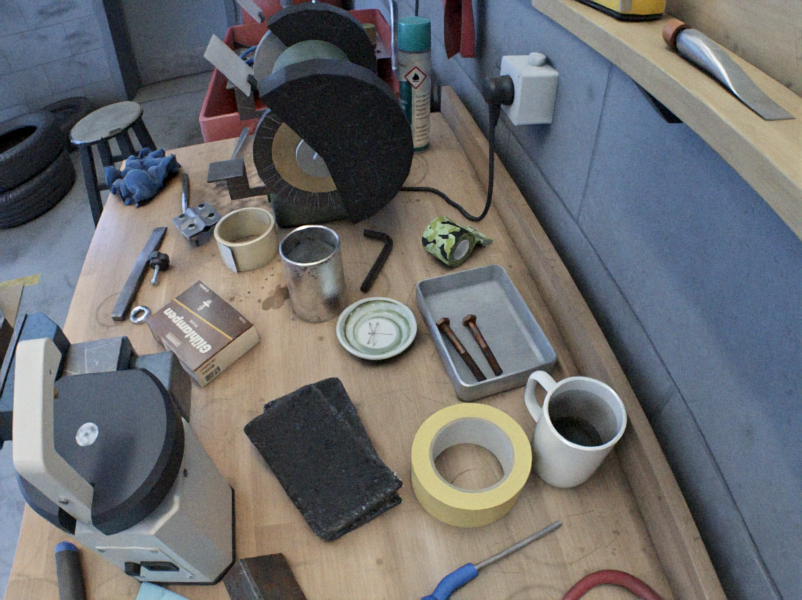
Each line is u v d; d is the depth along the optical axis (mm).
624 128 491
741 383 371
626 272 541
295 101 568
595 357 560
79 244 2208
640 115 457
